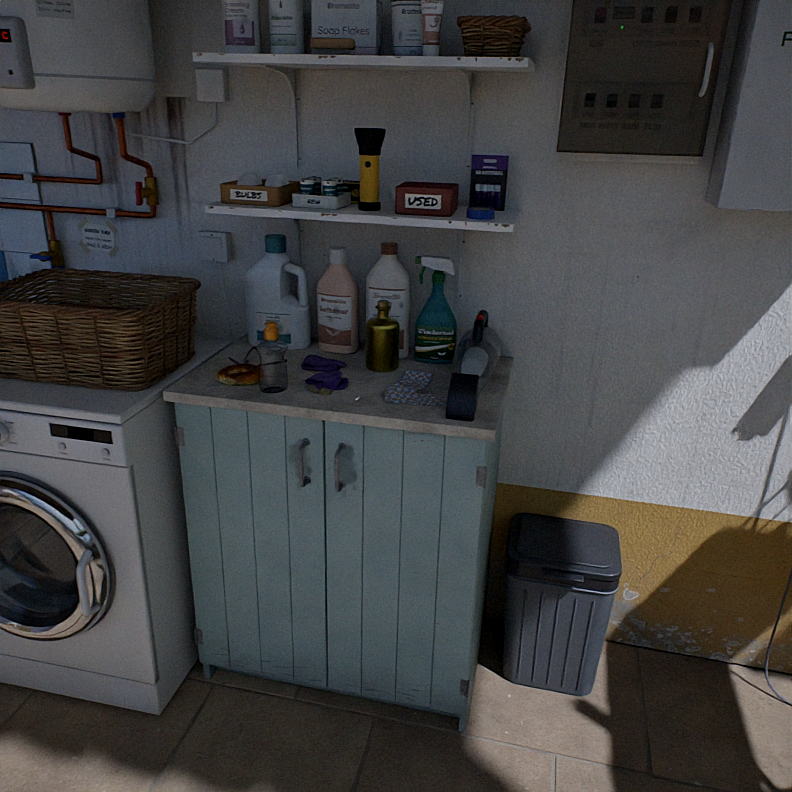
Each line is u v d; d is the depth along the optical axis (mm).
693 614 2050
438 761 1743
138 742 1777
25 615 1769
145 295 1873
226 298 2025
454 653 1716
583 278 1778
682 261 1711
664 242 1705
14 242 2106
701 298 1732
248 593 1797
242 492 1687
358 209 1681
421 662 1749
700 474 1894
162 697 1834
